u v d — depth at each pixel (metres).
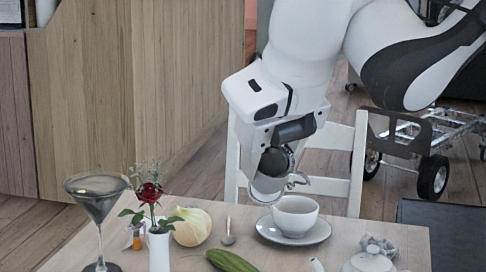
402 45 0.633
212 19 4.113
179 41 3.529
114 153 3.098
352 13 0.683
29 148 3.286
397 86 0.638
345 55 0.721
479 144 3.625
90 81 3.019
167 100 3.437
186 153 3.813
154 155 3.332
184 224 1.191
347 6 0.647
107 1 2.851
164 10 3.255
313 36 0.663
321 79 0.717
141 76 3.050
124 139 3.051
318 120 0.820
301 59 0.689
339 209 3.120
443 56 0.622
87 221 3.088
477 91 4.957
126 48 2.892
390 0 0.677
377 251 0.948
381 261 0.950
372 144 3.257
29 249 2.822
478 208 2.083
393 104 0.658
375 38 0.659
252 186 0.965
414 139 3.053
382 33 0.654
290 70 0.710
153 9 3.111
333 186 1.626
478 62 4.881
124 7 2.830
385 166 3.672
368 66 0.663
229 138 1.690
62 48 3.019
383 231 1.251
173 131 3.585
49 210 3.225
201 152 4.005
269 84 0.739
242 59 5.033
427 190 3.062
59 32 2.997
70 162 3.214
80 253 1.211
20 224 3.073
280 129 0.783
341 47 0.721
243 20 4.926
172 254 1.197
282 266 1.137
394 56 0.632
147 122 3.187
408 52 0.624
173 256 1.190
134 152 3.053
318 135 1.614
